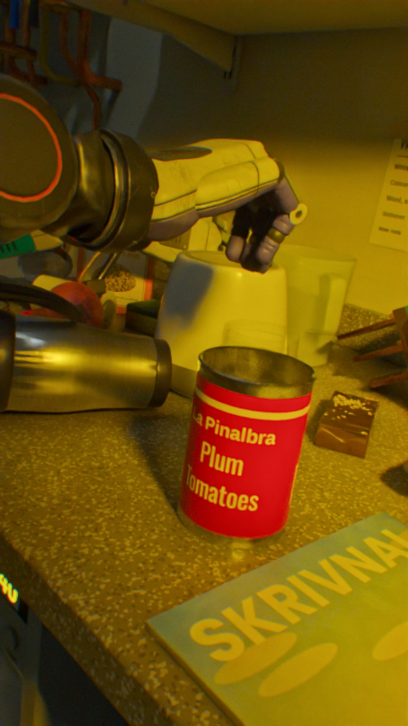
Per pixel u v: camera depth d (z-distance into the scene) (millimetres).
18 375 489
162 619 315
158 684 283
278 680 289
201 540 392
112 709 497
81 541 374
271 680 288
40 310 693
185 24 926
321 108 912
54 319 525
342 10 761
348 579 368
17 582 366
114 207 328
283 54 950
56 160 293
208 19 914
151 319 811
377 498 479
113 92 1251
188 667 289
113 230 338
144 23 1012
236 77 1012
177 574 357
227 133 1046
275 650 306
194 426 389
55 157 293
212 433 374
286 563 374
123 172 328
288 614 332
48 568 347
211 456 378
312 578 364
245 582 351
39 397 504
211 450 377
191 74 1092
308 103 927
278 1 762
